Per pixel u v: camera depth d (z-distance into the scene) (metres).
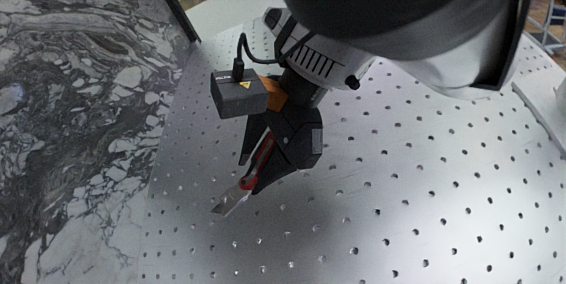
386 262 0.295
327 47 0.161
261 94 0.183
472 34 0.050
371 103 0.470
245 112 0.190
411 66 0.088
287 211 0.387
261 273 0.335
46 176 0.233
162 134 0.633
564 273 0.153
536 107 0.316
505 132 0.336
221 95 0.169
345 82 0.183
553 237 0.199
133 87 0.534
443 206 0.312
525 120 0.329
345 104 0.488
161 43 0.706
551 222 0.213
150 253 0.407
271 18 0.211
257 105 0.190
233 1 1.032
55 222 0.230
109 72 0.441
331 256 0.324
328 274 0.310
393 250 0.302
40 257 0.172
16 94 0.169
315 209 0.375
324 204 0.376
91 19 0.362
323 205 0.375
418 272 0.272
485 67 0.075
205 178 0.481
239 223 0.398
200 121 0.604
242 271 0.344
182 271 0.367
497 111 0.365
